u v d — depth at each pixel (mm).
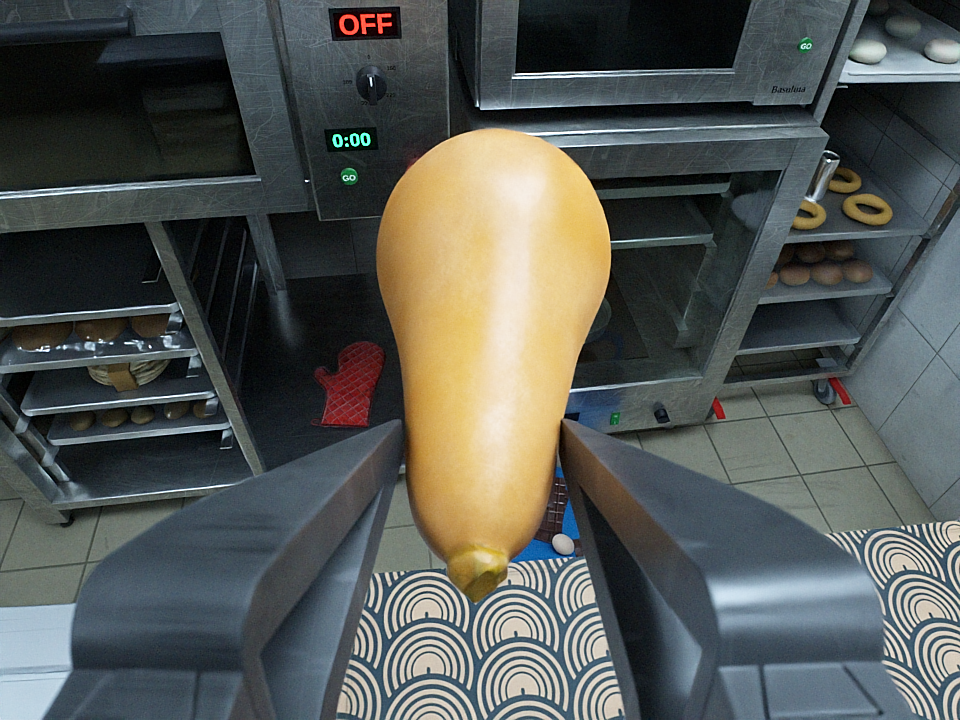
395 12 753
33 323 1140
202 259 1473
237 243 1714
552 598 523
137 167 912
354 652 488
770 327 1724
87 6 691
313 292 1952
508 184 151
